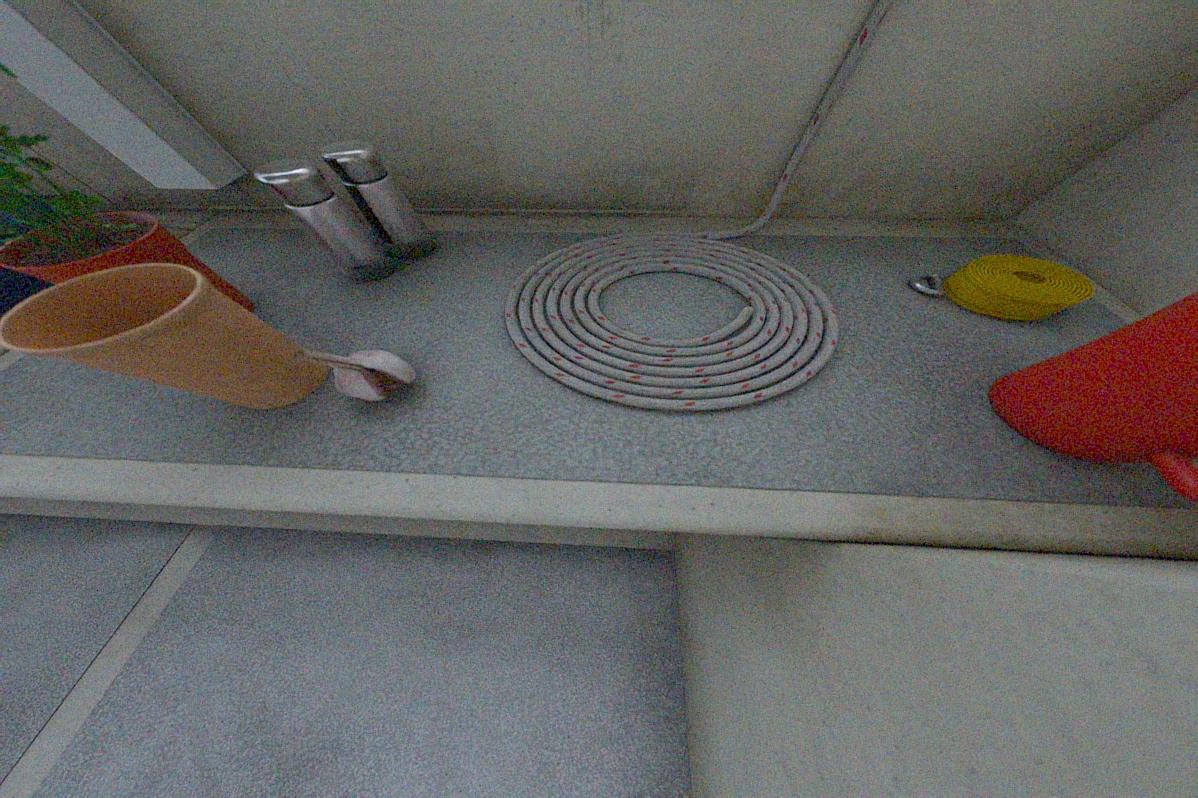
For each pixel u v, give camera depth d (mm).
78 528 607
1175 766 79
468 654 490
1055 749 99
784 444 219
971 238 364
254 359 203
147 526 607
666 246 348
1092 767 91
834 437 222
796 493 201
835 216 403
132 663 490
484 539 586
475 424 232
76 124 305
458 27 262
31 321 166
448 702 459
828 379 251
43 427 236
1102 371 180
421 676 476
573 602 527
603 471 210
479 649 493
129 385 258
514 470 211
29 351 145
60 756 434
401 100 310
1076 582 97
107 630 514
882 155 335
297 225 407
